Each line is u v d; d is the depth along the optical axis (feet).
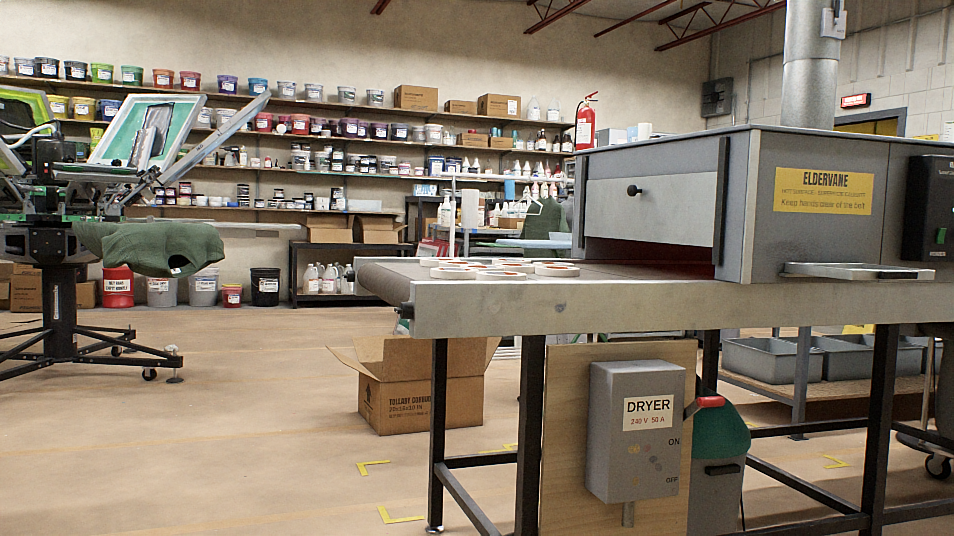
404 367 9.984
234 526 7.038
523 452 4.775
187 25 22.126
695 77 28.790
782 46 25.143
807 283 5.472
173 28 21.998
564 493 4.845
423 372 10.124
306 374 13.534
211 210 22.878
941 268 5.768
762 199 5.070
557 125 26.015
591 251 7.337
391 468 8.760
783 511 7.845
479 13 25.374
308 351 15.698
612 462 4.588
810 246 5.266
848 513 6.225
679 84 28.557
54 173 10.885
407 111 23.618
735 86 27.495
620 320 4.916
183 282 22.789
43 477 8.119
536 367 4.731
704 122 29.146
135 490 7.839
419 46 24.732
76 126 21.335
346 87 22.981
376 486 8.175
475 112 24.504
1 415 10.374
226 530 6.949
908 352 12.116
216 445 9.387
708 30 24.812
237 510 7.411
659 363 4.848
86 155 20.458
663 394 4.677
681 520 5.215
